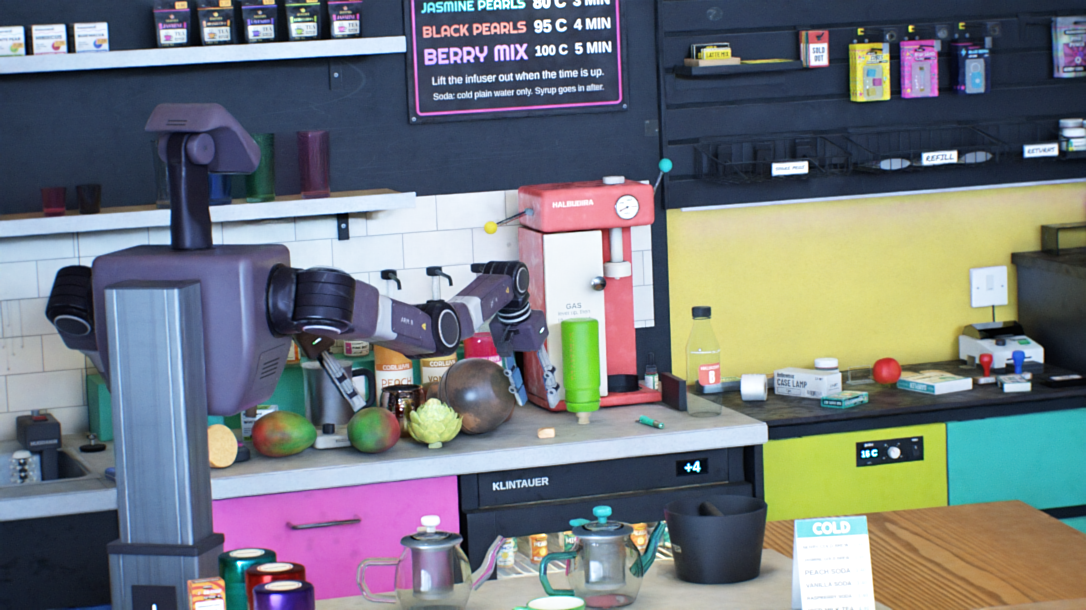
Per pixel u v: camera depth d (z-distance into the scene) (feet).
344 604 13.805
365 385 19.046
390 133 19.349
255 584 12.954
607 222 18.855
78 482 17.177
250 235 19.102
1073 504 19.459
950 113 20.551
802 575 13.062
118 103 18.758
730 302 20.256
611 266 19.079
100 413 18.516
